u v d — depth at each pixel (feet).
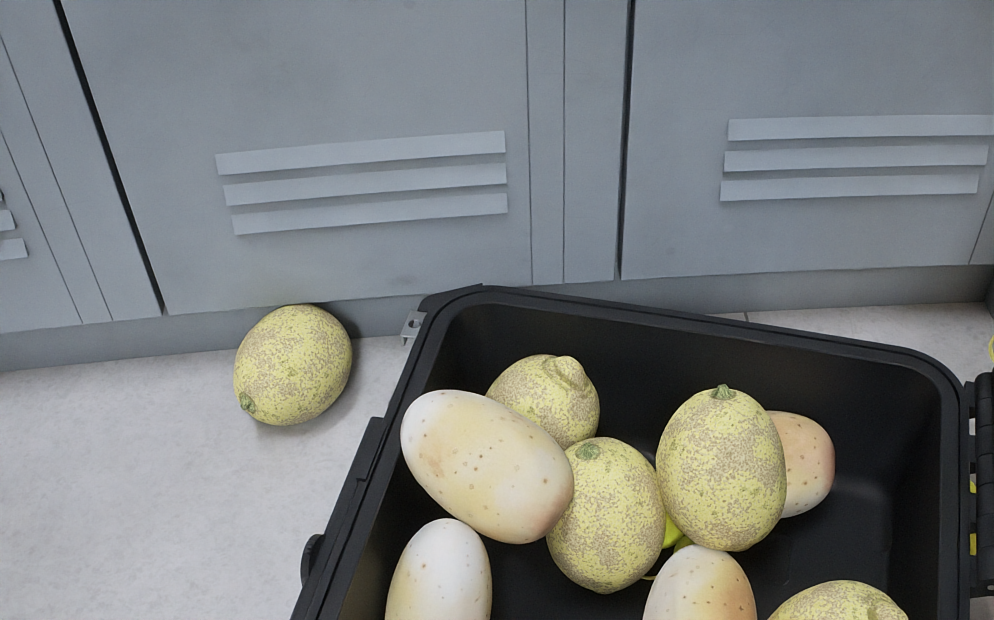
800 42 1.967
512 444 1.881
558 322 2.204
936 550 1.878
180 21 1.836
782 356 2.145
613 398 2.339
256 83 1.953
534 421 2.131
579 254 2.354
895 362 2.097
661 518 2.060
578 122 2.083
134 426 2.540
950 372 2.082
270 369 2.321
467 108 2.039
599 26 1.918
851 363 2.119
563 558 2.080
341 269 2.334
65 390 2.609
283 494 2.421
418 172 2.146
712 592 1.986
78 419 2.557
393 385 2.590
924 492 2.050
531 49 1.947
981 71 2.031
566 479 1.920
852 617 1.833
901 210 2.309
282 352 2.324
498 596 2.243
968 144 2.173
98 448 2.506
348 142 2.077
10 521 2.398
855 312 2.703
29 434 2.536
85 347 2.612
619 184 2.287
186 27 1.846
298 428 2.524
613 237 2.323
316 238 2.260
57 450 2.507
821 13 1.919
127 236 2.206
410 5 1.856
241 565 2.321
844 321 2.686
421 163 2.132
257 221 2.204
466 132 2.082
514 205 2.235
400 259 2.326
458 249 2.317
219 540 2.357
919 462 2.140
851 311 2.705
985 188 2.269
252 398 2.361
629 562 2.049
